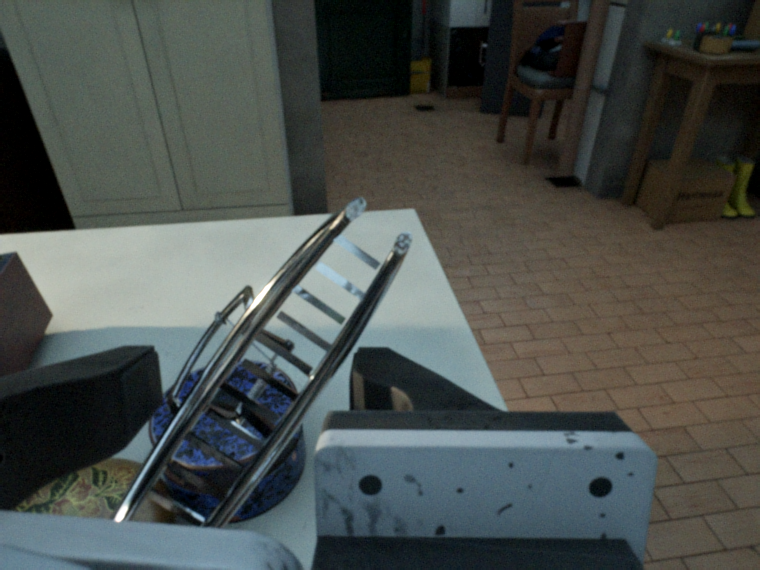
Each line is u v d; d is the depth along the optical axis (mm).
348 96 4264
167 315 536
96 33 1552
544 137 3463
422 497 65
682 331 1730
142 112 1695
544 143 3360
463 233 2312
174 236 680
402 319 531
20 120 1882
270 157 1842
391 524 66
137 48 1590
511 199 2621
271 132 1793
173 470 114
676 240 2262
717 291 1930
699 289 1942
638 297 1896
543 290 1933
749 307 1845
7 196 1762
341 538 66
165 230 694
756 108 2477
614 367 1584
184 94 1683
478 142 3373
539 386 1513
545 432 67
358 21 3977
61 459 114
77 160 1748
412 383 110
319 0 3832
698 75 1992
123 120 1700
